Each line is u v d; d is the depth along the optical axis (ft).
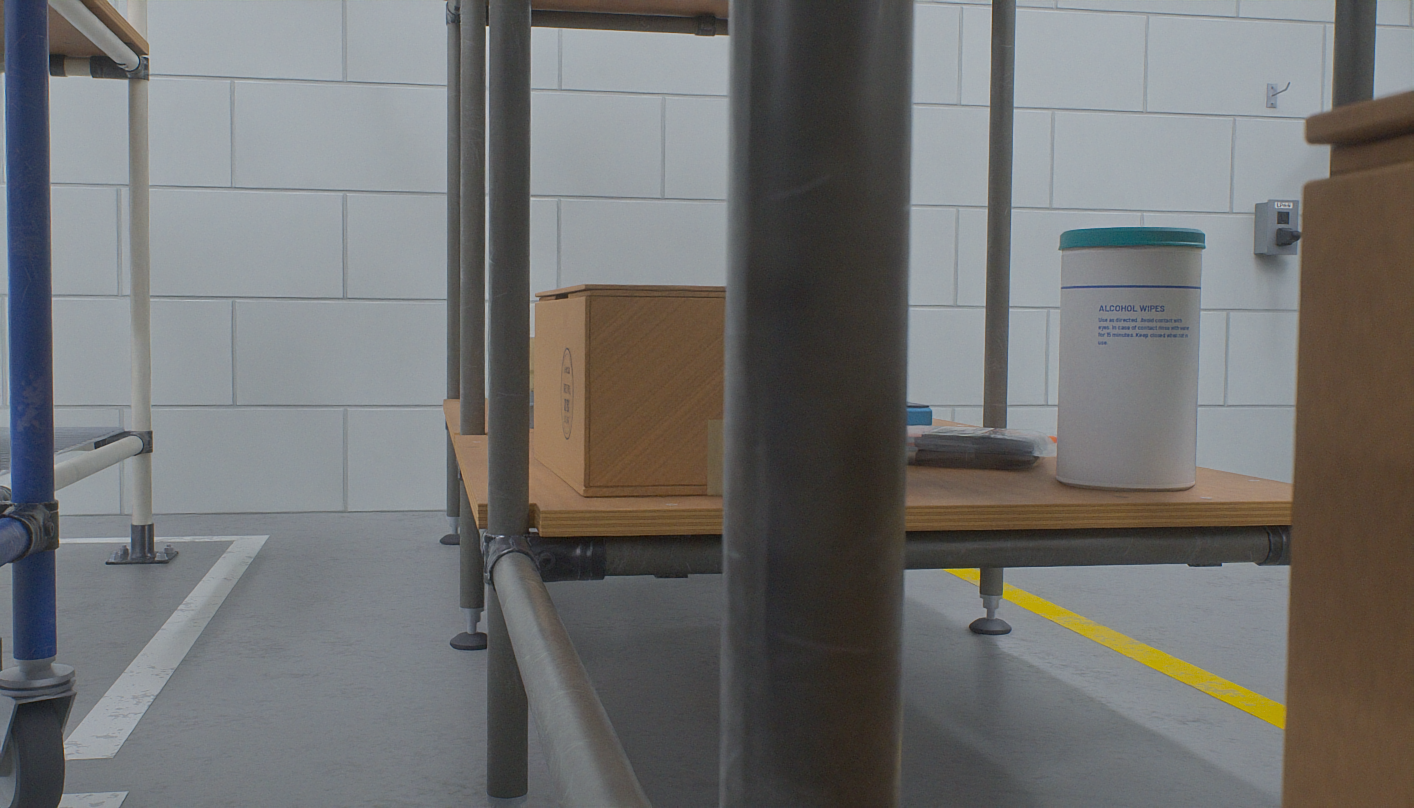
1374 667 0.575
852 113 0.653
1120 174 9.580
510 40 3.015
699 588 6.408
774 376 0.665
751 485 0.676
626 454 3.301
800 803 0.670
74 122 8.433
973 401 9.489
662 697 4.520
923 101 9.317
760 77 0.665
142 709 4.318
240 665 4.891
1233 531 3.383
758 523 0.674
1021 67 9.420
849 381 0.660
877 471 0.669
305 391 8.744
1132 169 9.593
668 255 9.084
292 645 5.201
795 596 0.666
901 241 0.674
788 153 0.658
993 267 5.454
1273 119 9.750
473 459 4.197
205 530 8.050
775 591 0.670
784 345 0.663
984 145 9.405
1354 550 0.589
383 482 8.855
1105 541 3.315
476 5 5.057
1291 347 9.866
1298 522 0.630
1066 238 3.616
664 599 6.142
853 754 0.671
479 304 5.120
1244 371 9.815
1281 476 9.906
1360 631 0.584
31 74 3.137
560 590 6.328
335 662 4.947
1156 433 3.500
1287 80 9.752
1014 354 9.520
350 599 6.078
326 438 8.781
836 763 0.669
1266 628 5.658
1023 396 9.548
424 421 8.878
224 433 8.676
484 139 5.108
